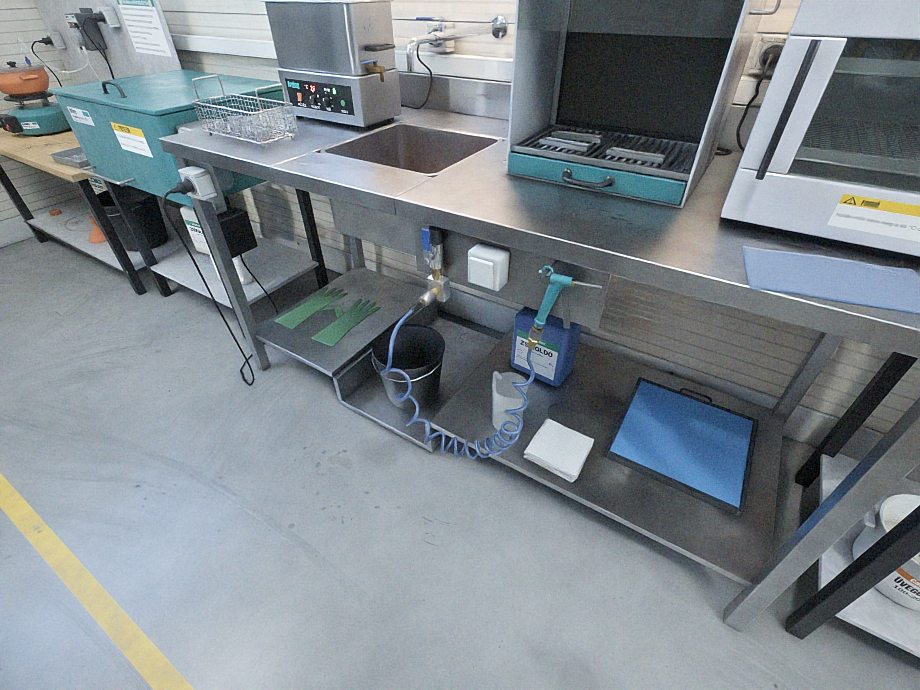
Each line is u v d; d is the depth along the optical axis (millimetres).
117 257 2166
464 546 1265
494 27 1316
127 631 1107
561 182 956
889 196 654
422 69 1522
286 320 1805
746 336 1454
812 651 1061
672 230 784
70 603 1159
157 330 2063
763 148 703
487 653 1064
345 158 1120
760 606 1004
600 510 1162
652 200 876
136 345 1979
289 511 1354
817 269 674
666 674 1029
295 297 2266
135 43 2156
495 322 2014
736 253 717
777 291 629
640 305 1598
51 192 2850
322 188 1017
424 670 1039
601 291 808
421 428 1534
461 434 1348
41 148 2189
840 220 699
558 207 867
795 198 715
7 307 2222
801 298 615
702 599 1152
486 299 1988
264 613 1136
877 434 1386
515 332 1467
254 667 1047
